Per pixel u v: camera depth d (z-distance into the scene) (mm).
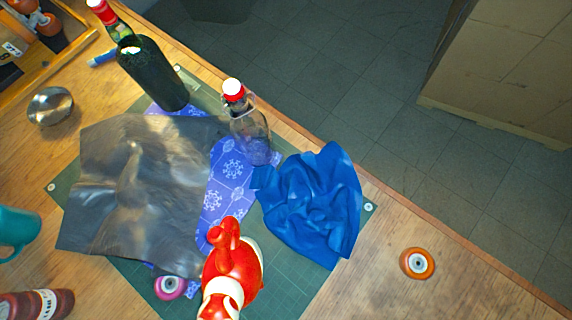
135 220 522
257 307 544
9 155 702
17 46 725
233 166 642
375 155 1585
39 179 674
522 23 1022
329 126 1666
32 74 763
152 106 713
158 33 806
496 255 1368
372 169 1559
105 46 802
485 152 1546
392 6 1943
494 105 1404
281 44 1899
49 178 673
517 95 1295
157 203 549
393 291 539
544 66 1120
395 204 595
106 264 595
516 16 1010
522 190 1464
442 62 1311
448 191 1489
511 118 1432
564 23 958
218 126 651
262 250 579
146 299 563
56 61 772
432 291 535
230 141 664
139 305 563
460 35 1156
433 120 1632
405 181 1523
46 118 718
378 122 1653
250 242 517
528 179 1481
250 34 1947
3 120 740
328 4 1990
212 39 1956
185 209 585
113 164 628
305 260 566
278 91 1774
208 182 633
